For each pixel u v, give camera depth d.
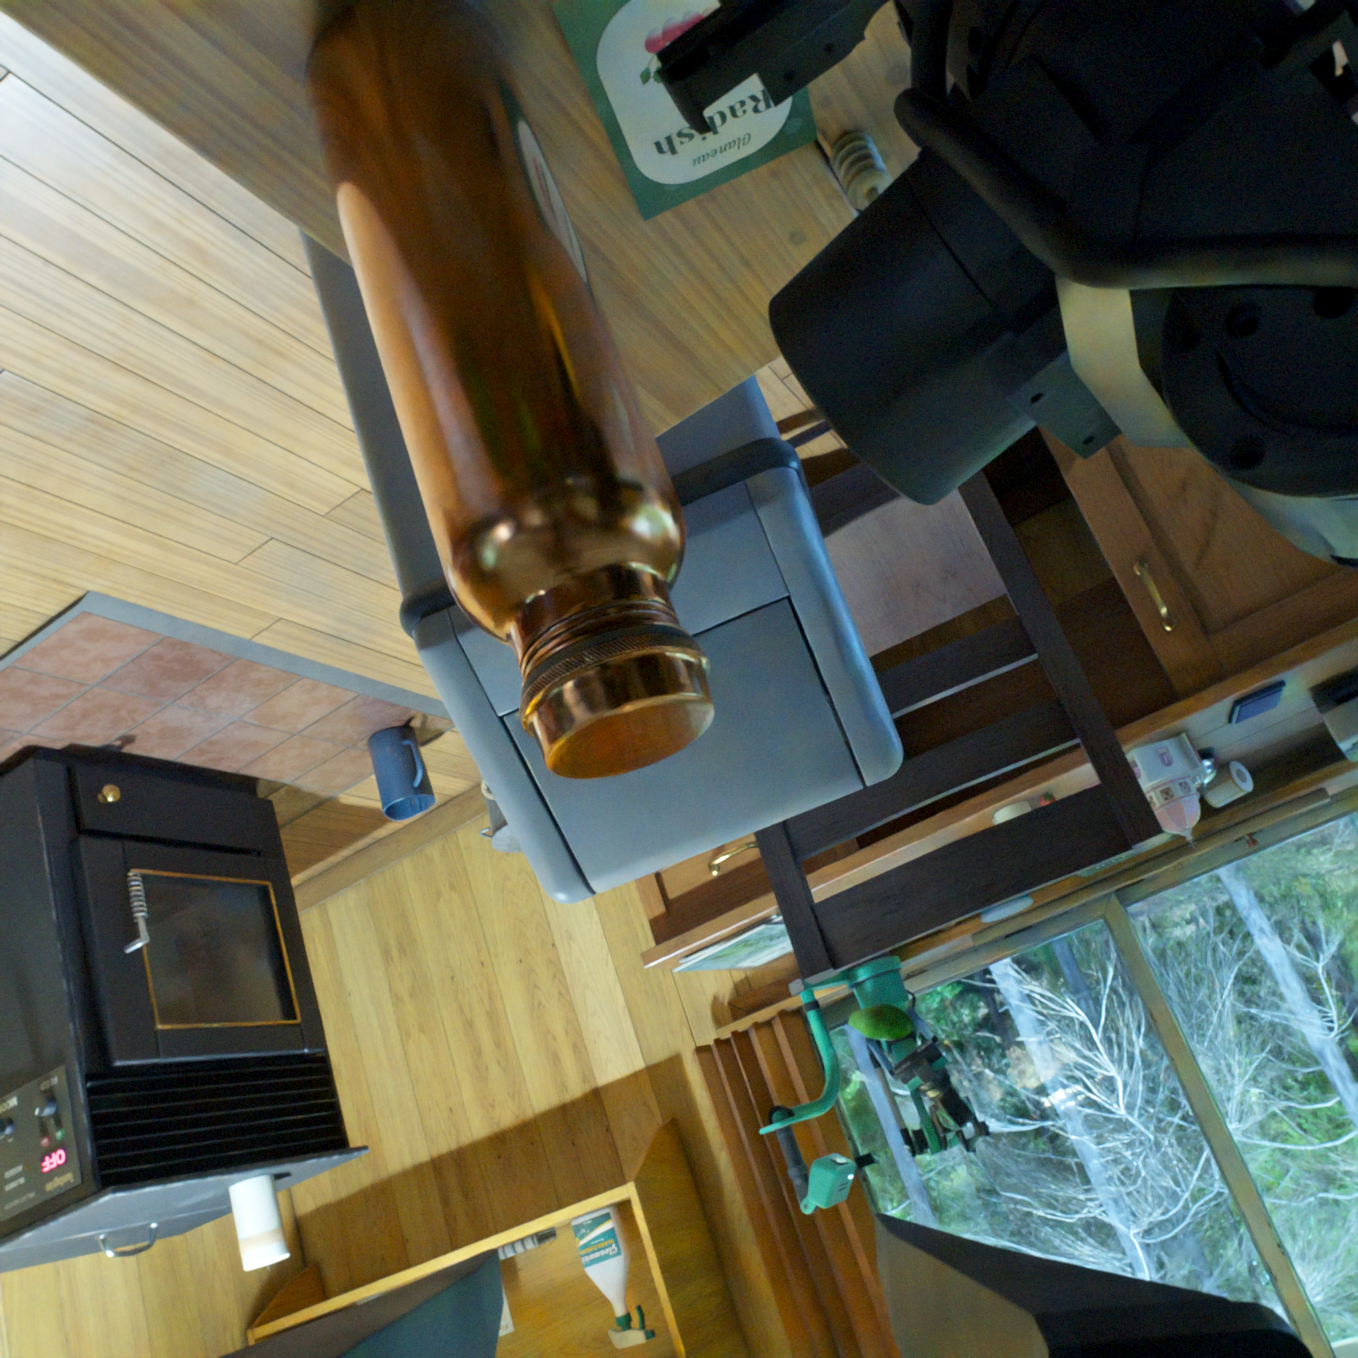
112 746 2.272
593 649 0.334
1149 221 0.215
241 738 2.409
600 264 0.559
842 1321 2.350
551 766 0.353
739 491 0.982
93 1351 2.517
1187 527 1.789
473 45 0.413
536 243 0.380
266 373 1.572
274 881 2.481
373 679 2.393
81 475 1.628
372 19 0.407
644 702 0.333
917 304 0.251
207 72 0.417
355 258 0.403
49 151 1.209
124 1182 1.964
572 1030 2.830
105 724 2.194
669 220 0.548
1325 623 1.676
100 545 1.768
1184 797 1.742
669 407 0.673
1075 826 1.270
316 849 3.093
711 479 0.984
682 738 0.367
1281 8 0.225
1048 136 0.235
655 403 0.665
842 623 1.019
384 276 0.384
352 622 2.181
